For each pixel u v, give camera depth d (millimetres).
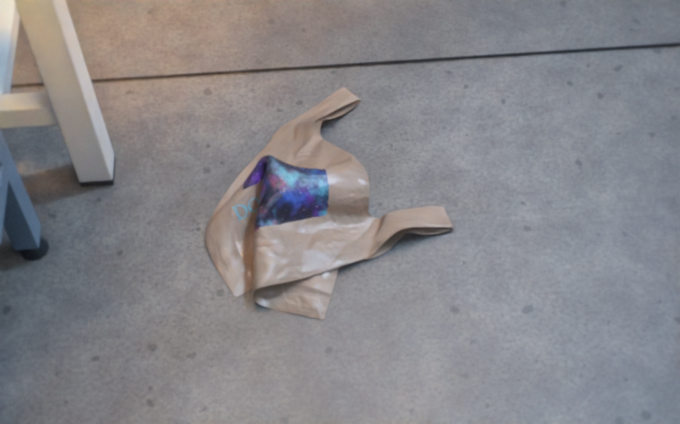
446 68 2114
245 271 1913
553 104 2063
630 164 1992
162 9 2218
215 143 2055
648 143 2012
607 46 2122
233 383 1822
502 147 2022
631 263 1896
